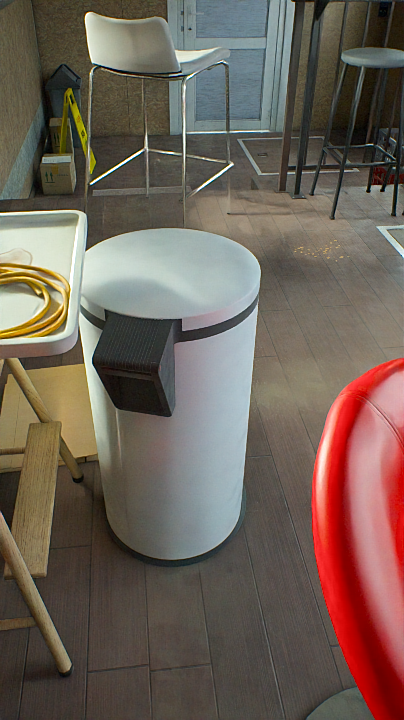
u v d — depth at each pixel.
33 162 4.327
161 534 1.249
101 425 1.138
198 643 1.173
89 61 5.063
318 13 2.629
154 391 0.968
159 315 0.905
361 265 2.511
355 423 0.519
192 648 1.164
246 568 1.312
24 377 1.202
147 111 5.373
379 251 2.622
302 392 1.815
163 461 1.105
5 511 1.438
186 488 1.159
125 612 1.226
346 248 2.646
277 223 2.871
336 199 2.857
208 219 2.908
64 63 5.050
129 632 1.191
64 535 1.381
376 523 0.472
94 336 0.989
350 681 1.114
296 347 2.012
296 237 2.740
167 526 1.230
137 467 1.132
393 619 0.426
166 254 1.051
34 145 4.426
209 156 4.990
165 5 4.871
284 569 1.310
